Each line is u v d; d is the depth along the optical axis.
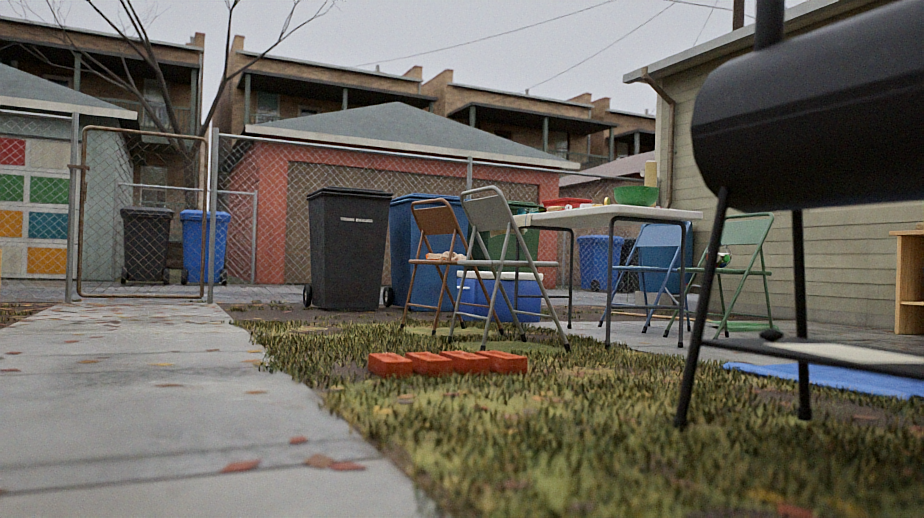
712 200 7.063
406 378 2.146
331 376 2.151
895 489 1.169
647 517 1.060
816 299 5.900
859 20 1.352
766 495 1.177
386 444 1.446
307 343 2.995
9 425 1.489
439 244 5.668
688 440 1.545
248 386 2.040
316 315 4.885
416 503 1.085
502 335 3.597
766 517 1.067
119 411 1.657
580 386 2.159
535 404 1.916
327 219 5.245
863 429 1.734
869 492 1.163
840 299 5.691
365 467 1.258
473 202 3.271
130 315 4.338
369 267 5.419
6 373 2.124
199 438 1.433
